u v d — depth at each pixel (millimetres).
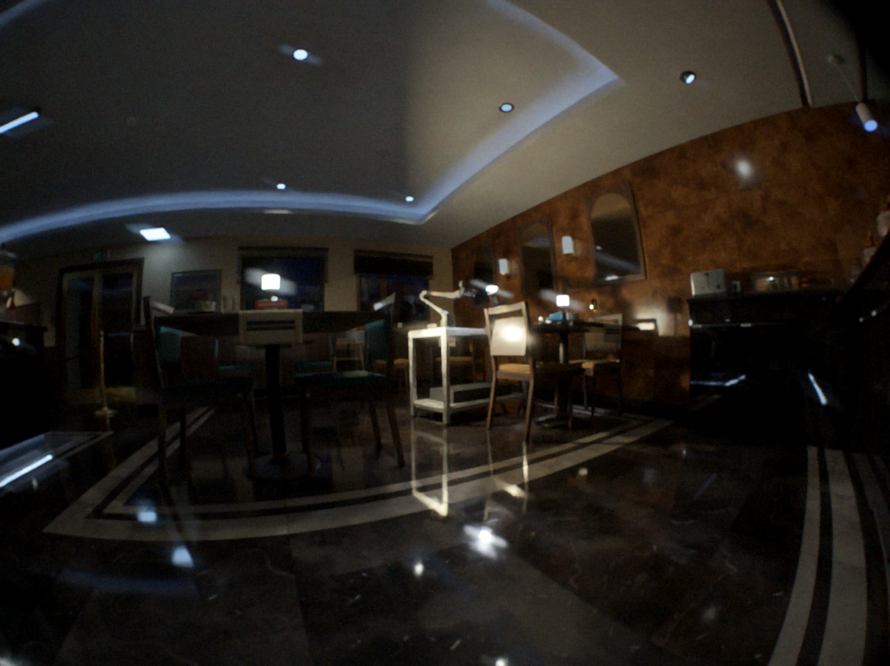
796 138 689
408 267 5230
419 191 3799
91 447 1526
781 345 1081
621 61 1102
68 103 919
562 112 2000
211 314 1033
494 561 784
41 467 1014
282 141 2468
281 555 812
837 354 687
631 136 1858
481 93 1934
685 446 1437
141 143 1847
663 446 1510
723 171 1430
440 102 2082
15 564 335
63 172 1632
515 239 4024
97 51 670
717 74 804
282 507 1126
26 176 1301
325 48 1410
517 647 465
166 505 1005
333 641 504
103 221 2678
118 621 384
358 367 5020
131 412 2862
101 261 3306
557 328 2011
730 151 1301
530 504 1107
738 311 1364
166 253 3766
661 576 555
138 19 631
